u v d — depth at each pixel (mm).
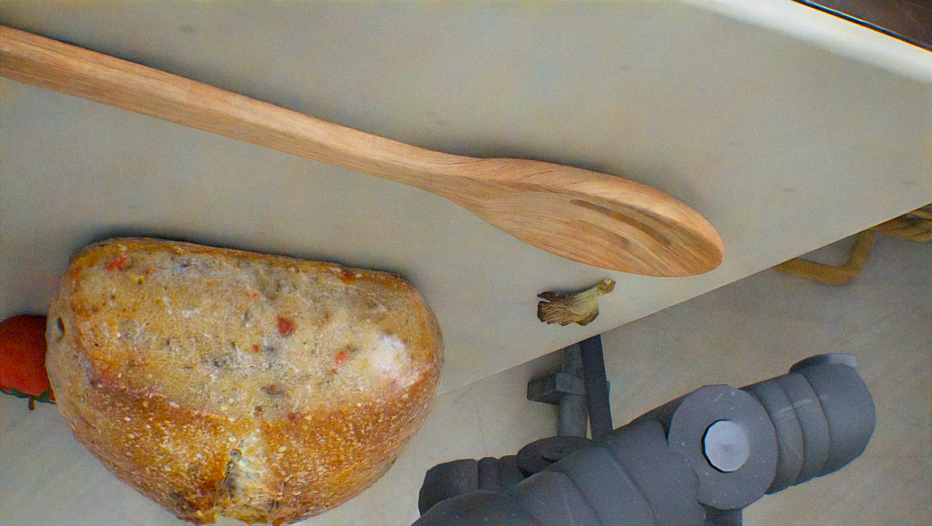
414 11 335
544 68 361
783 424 177
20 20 355
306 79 381
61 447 849
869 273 1149
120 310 504
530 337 651
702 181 431
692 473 169
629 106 380
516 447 978
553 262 530
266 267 528
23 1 343
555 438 222
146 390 508
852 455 184
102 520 849
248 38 358
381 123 408
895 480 1111
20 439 839
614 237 459
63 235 554
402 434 551
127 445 533
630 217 442
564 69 360
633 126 393
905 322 1154
